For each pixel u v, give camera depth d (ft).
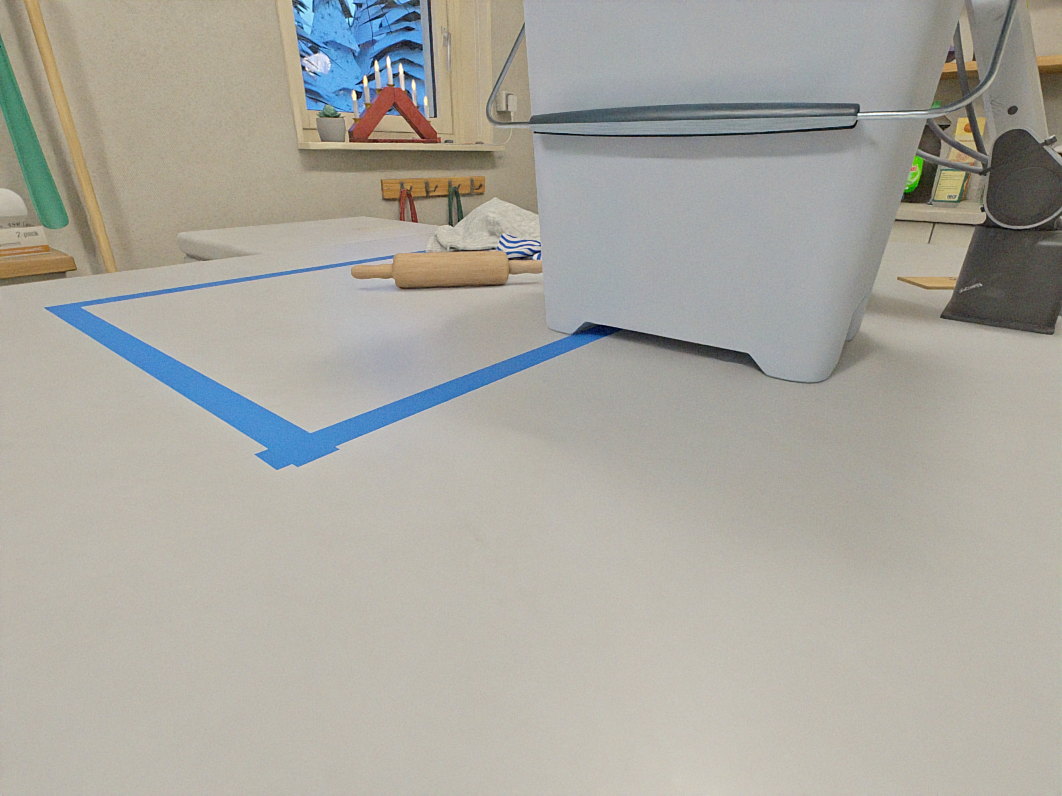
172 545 0.776
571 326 1.666
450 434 1.086
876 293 2.220
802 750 0.515
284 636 0.632
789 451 1.033
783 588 0.707
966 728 0.536
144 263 4.623
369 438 1.069
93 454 1.005
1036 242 1.710
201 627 0.643
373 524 0.822
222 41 4.620
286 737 0.523
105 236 4.215
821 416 1.173
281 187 5.298
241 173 5.000
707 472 0.963
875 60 1.014
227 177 4.922
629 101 1.298
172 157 4.573
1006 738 0.527
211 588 0.700
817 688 0.575
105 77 4.123
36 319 1.799
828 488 0.920
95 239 4.335
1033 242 1.711
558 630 0.642
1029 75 1.620
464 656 0.608
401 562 0.747
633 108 1.252
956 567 0.745
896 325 1.804
